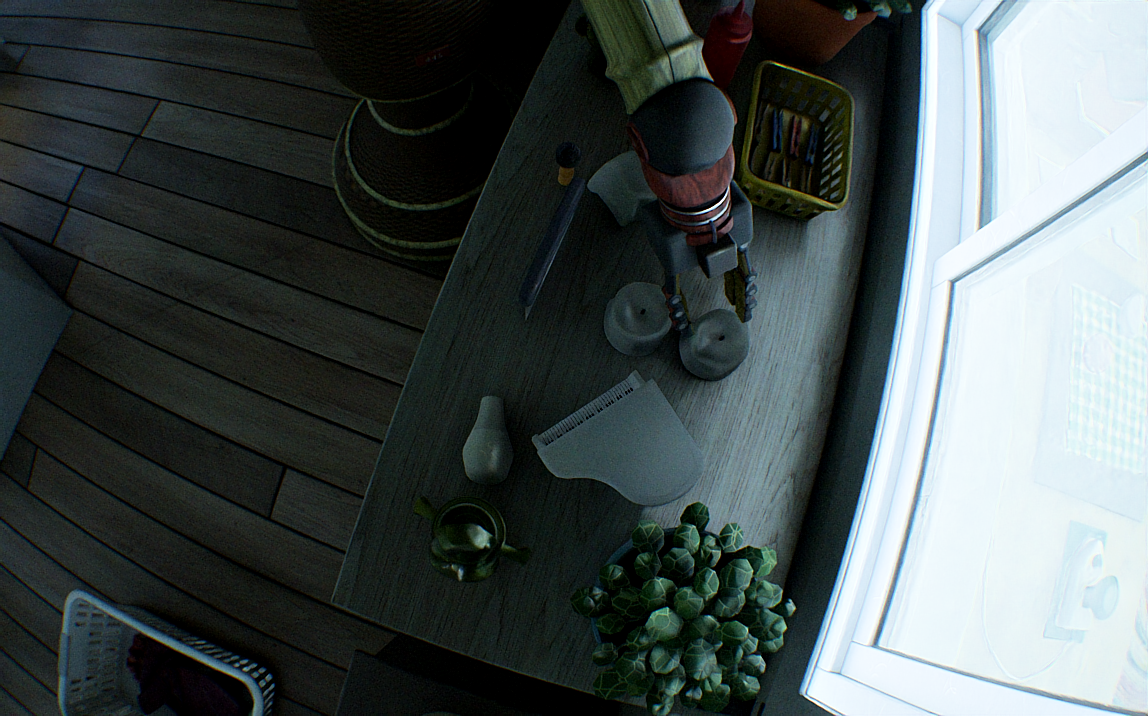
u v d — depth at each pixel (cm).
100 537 151.0
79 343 162.3
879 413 73.2
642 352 83.6
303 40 188.7
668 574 57.8
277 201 176.1
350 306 171.5
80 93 180.4
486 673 128.2
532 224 87.7
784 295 88.2
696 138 48.6
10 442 153.0
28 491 150.9
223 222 173.6
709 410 84.1
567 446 71.1
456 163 154.1
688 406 84.0
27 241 167.2
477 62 117.4
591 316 85.6
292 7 191.7
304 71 186.1
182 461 158.4
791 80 88.2
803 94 90.1
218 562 153.7
